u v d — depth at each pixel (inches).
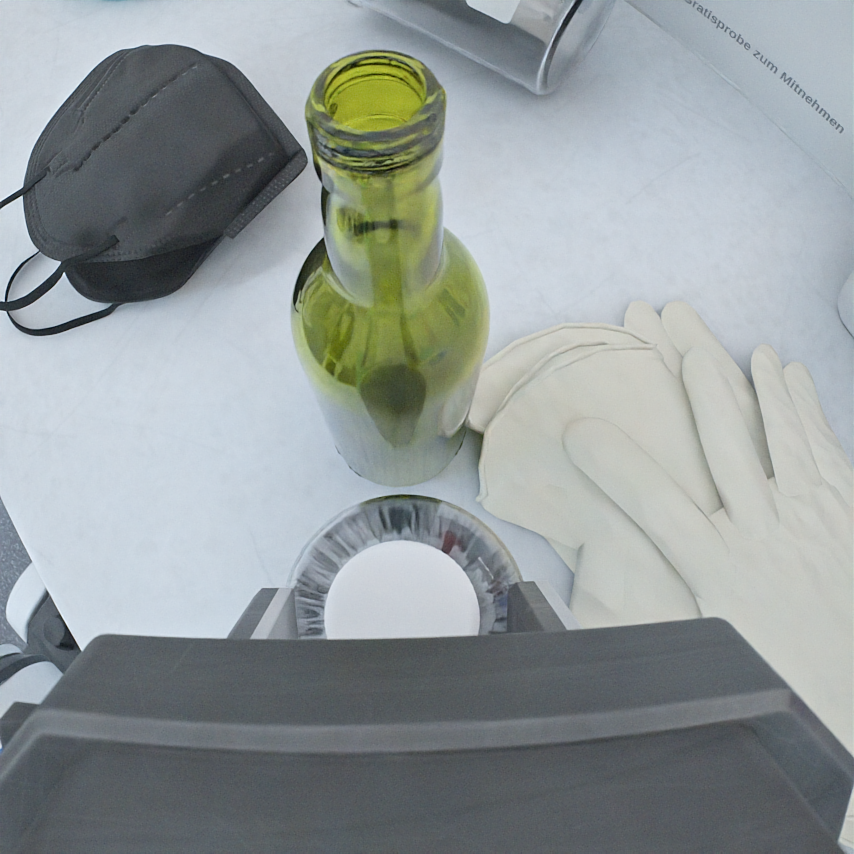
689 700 3.00
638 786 2.57
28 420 10.85
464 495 10.79
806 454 10.17
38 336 11.22
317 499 10.71
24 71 12.71
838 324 11.73
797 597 9.60
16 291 11.42
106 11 13.14
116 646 3.53
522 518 10.55
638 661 3.41
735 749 2.73
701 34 12.55
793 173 12.50
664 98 12.78
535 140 12.37
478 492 10.81
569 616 5.24
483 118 12.46
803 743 3.00
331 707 3.06
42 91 12.56
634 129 12.54
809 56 10.86
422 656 3.55
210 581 10.36
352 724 2.93
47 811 2.30
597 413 10.63
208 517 10.59
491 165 12.20
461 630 5.19
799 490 10.00
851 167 11.88
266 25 12.99
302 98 12.49
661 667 3.33
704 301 11.70
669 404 10.57
